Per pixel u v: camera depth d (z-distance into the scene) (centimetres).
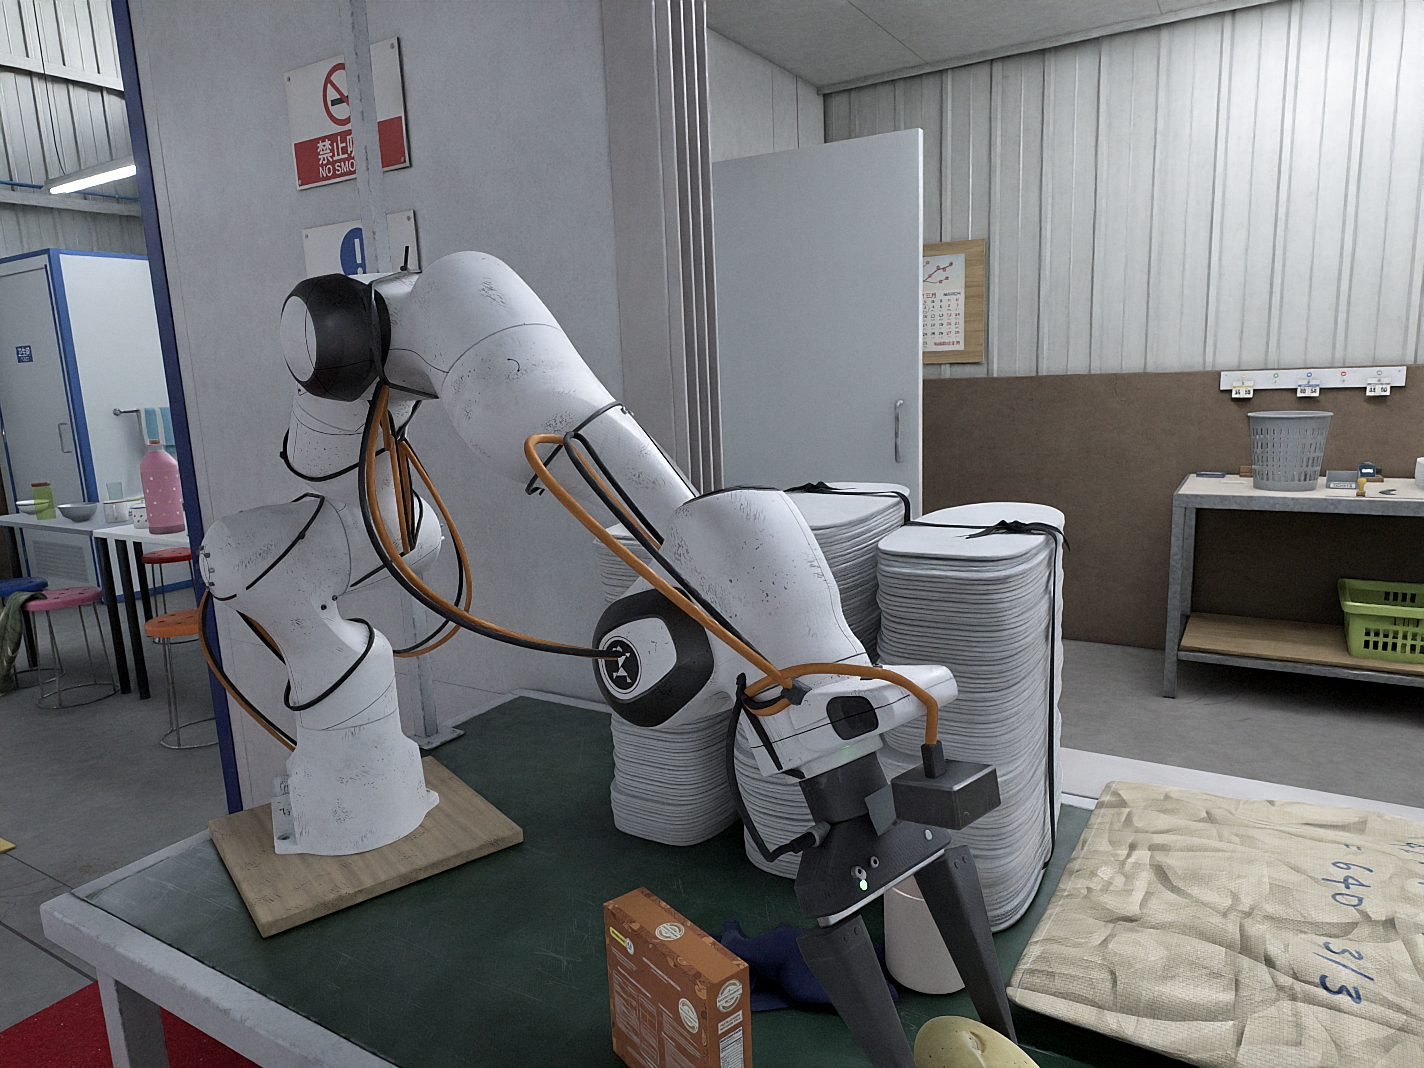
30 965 214.1
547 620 156.2
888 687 49.4
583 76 133.5
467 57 143.9
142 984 87.8
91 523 401.6
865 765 54.1
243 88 173.0
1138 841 95.2
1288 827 95.7
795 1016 76.4
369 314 71.7
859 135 447.1
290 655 99.6
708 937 66.2
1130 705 342.6
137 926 93.2
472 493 160.2
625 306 136.2
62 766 327.6
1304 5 350.0
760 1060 71.8
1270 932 76.0
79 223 659.5
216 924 92.9
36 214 636.6
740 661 55.3
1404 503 300.2
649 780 105.2
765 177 333.2
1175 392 383.2
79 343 549.1
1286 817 99.4
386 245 126.1
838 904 50.0
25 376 576.2
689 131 133.1
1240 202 371.5
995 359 431.5
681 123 130.1
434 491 93.8
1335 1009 67.7
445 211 152.0
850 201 319.5
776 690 53.4
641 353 136.2
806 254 330.7
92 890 100.1
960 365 441.2
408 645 135.7
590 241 137.9
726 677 56.4
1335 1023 66.8
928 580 82.6
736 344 350.7
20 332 569.6
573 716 145.1
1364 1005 67.8
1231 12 361.0
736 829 107.6
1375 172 347.8
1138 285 395.8
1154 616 402.7
